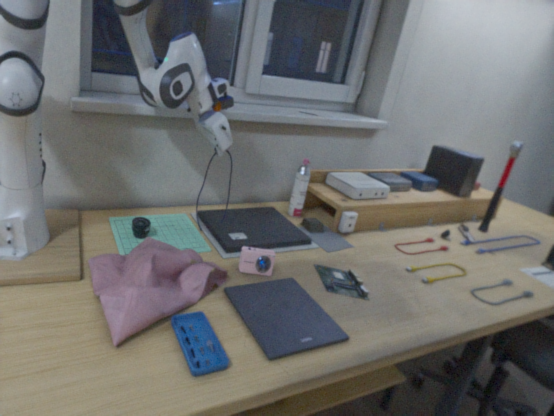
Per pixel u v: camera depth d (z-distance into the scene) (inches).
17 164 30.75
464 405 68.43
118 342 25.44
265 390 24.17
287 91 54.73
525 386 75.01
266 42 50.63
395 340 30.45
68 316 27.78
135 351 25.61
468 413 66.89
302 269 38.65
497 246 51.51
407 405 66.63
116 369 24.04
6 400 21.07
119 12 31.48
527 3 62.42
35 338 25.44
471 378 42.46
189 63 34.34
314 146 55.11
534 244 54.12
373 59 58.74
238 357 26.42
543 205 90.31
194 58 34.35
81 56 43.01
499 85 67.21
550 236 58.14
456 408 43.92
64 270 31.76
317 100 58.56
